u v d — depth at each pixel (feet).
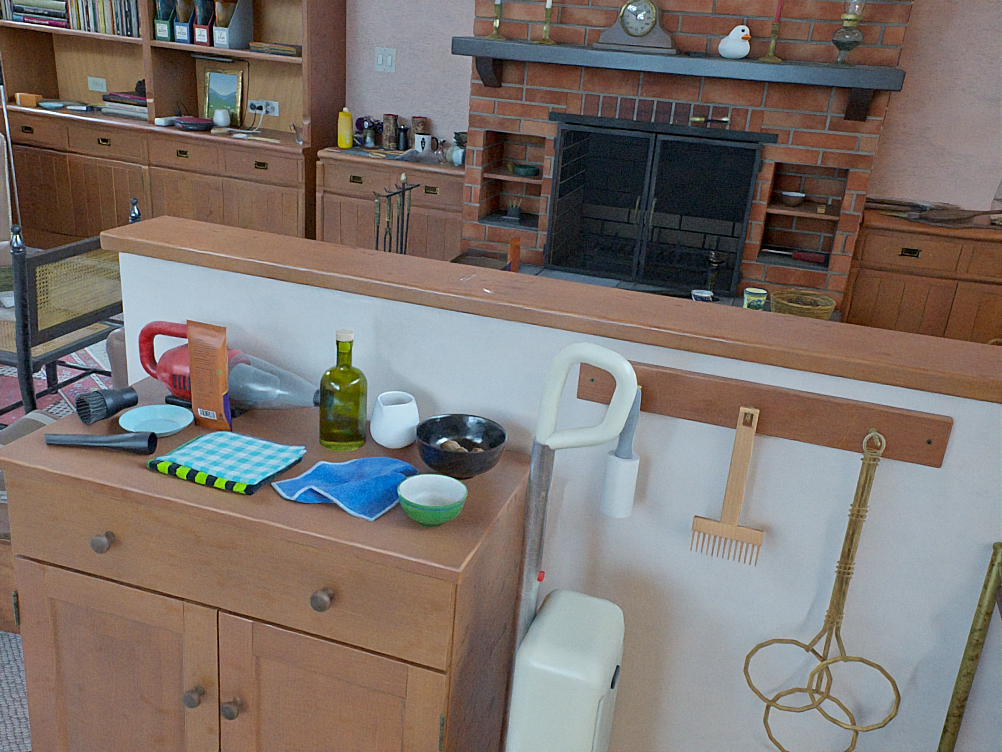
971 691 5.193
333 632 4.762
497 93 13.947
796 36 12.487
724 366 5.047
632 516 5.503
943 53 13.772
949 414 4.769
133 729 5.458
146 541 4.969
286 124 17.329
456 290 5.376
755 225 13.372
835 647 5.361
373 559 4.482
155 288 6.070
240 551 4.788
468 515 4.807
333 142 16.657
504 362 5.451
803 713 5.556
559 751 4.594
